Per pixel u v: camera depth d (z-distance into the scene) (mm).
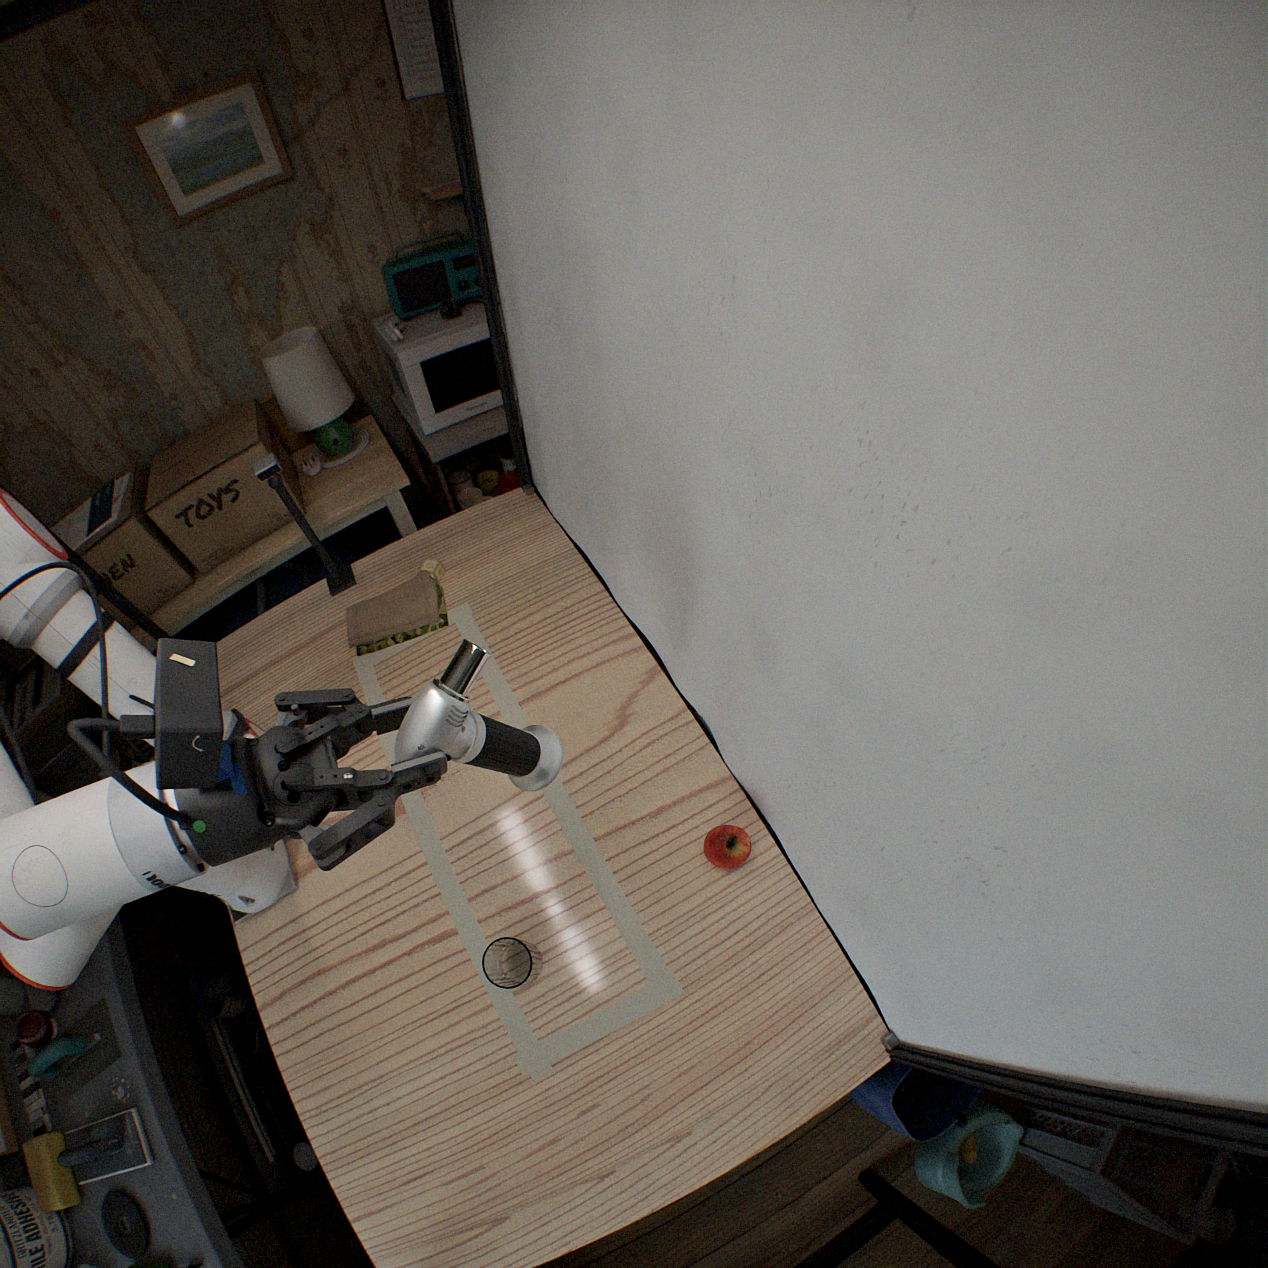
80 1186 509
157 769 191
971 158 111
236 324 841
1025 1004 375
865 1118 1258
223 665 887
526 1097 648
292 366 831
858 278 204
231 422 863
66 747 743
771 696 575
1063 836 279
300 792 285
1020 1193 1137
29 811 195
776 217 214
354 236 819
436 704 321
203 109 394
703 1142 627
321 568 1280
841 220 186
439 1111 637
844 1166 1213
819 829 624
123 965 681
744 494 432
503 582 935
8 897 174
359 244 844
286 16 325
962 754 341
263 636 908
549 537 975
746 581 513
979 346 176
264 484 916
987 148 103
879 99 118
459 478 1519
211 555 970
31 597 318
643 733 829
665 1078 658
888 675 382
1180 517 136
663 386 439
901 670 365
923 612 316
